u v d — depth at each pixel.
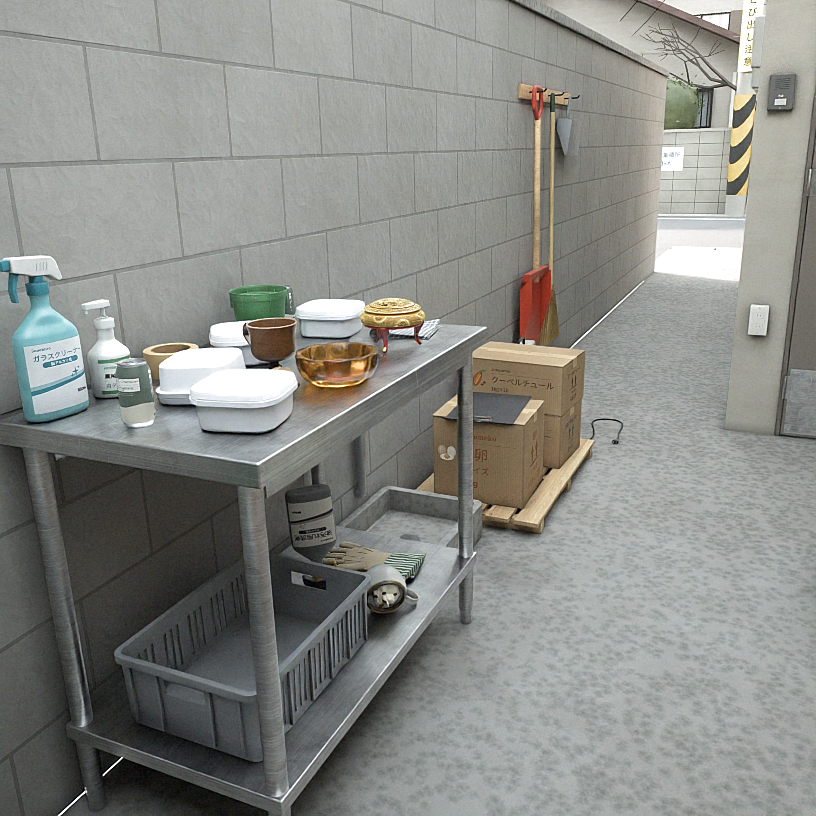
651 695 1.850
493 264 3.546
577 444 3.204
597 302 5.662
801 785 1.580
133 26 1.518
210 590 1.699
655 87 6.942
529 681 1.909
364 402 1.384
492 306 3.593
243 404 1.201
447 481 2.771
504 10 3.338
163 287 1.665
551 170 4.073
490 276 3.526
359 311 1.864
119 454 1.221
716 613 2.165
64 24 1.377
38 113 1.349
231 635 1.764
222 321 1.854
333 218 2.258
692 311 6.062
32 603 1.443
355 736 1.744
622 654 2.001
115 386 1.424
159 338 1.670
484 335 1.919
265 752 1.300
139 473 1.658
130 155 1.545
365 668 1.646
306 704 1.521
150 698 1.463
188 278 1.732
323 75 2.135
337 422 1.304
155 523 1.718
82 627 1.558
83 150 1.442
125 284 1.568
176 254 1.690
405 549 2.133
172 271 1.685
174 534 1.778
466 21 2.982
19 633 1.424
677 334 5.344
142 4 1.533
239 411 1.214
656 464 3.183
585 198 5.004
